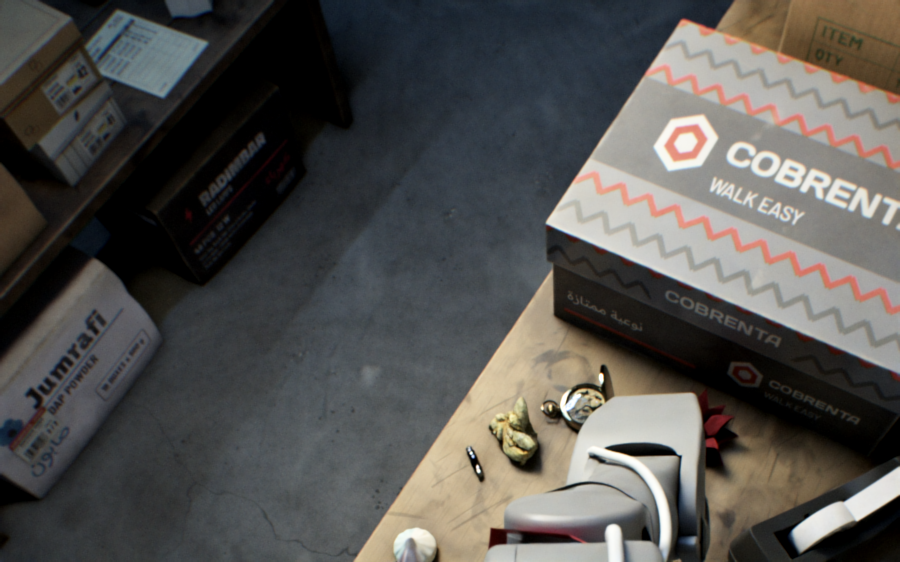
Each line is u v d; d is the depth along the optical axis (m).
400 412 1.782
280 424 1.783
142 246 1.894
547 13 2.161
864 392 0.690
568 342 0.825
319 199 1.983
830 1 0.740
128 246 1.956
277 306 1.885
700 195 0.715
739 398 0.795
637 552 0.316
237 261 1.931
